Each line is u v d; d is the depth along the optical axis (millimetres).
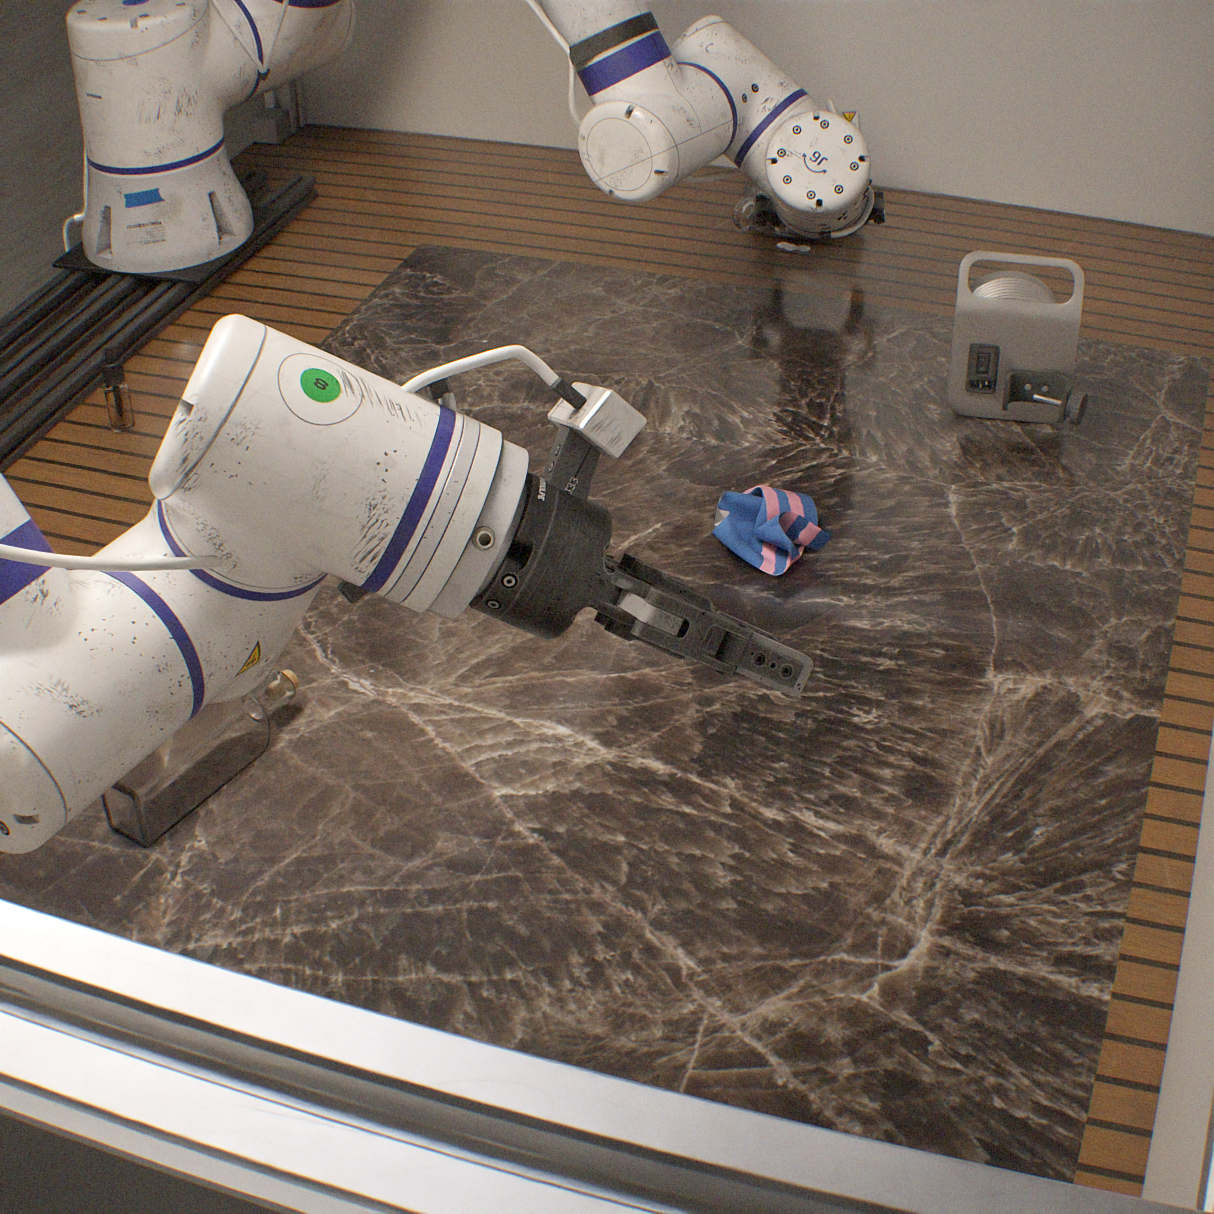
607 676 1412
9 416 1709
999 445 1681
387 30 2279
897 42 2066
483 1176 287
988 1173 284
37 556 829
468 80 2284
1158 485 1621
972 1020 1119
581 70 1608
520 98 2275
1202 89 1969
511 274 1993
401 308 1932
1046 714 1362
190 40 1847
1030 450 1673
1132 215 2089
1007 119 2075
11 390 1774
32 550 831
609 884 1227
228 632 916
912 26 2048
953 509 1593
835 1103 1069
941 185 2153
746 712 1373
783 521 1522
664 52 1602
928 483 1629
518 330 1883
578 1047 1111
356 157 2292
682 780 1312
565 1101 299
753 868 1237
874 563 1528
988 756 1325
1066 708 1367
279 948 1182
